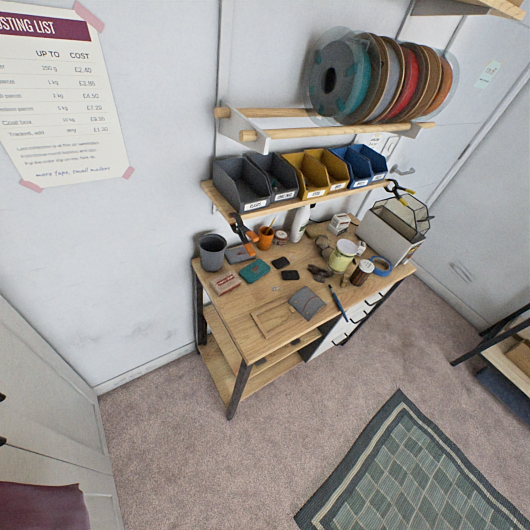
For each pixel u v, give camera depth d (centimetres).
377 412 149.9
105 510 87.1
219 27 53.5
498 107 151.2
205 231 92.8
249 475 120.0
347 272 107.8
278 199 74.8
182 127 63.7
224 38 54.7
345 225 123.2
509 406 164.8
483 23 96.6
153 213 76.1
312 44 66.9
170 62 53.5
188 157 69.9
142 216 74.8
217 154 72.7
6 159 50.1
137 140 60.3
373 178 95.1
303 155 86.3
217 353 142.9
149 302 103.3
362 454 134.1
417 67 67.6
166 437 123.8
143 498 108.5
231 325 81.4
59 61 44.9
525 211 166.8
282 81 69.5
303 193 77.0
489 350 163.3
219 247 94.6
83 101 50.2
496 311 196.2
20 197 55.6
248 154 79.8
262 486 118.2
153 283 96.9
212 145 71.3
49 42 42.8
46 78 45.5
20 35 40.7
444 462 138.7
